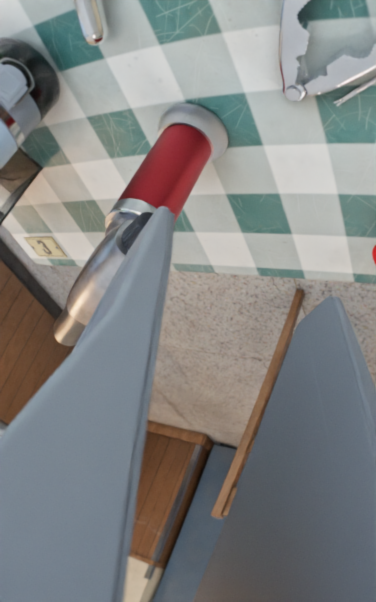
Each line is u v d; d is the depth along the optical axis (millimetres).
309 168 327
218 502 1277
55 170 424
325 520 76
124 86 318
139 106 330
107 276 248
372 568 63
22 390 2357
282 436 95
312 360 95
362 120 277
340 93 267
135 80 311
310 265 415
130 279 67
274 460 94
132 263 70
